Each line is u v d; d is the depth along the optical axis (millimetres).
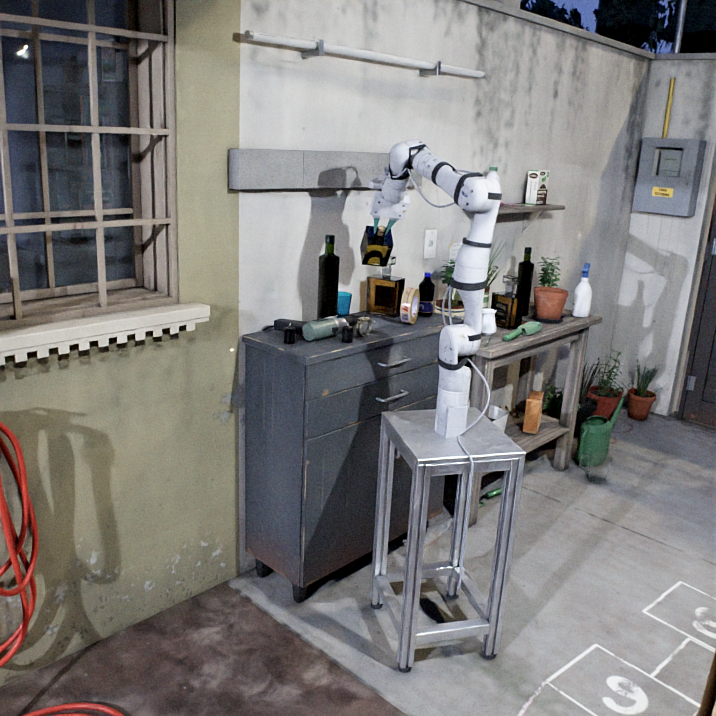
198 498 2393
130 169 2112
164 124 2008
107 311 1999
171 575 2386
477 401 2870
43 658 2097
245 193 2236
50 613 2081
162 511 2296
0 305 1917
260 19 2119
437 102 2794
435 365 2643
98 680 2066
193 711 1976
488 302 3406
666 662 2256
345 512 2462
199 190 2112
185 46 1965
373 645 2284
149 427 2184
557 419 3626
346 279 2661
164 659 2169
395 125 2653
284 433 2302
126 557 2235
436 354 2630
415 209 2853
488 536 2964
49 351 1894
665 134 4099
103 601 2209
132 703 1989
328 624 2374
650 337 4411
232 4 2039
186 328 2118
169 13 1915
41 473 1959
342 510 2447
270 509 2433
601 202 4023
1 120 1676
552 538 2970
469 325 2065
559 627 2411
